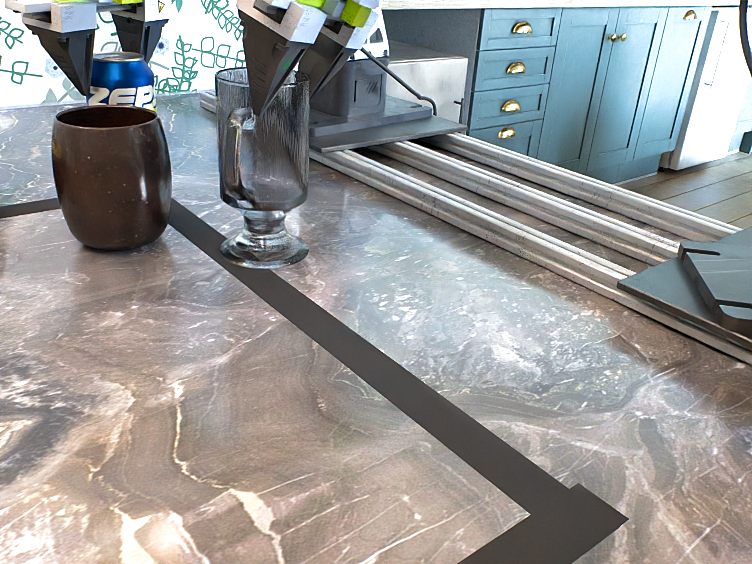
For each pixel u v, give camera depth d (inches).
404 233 24.23
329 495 12.75
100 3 23.74
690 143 144.35
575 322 19.23
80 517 11.92
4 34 34.62
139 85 24.89
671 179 145.08
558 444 14.46
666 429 15.15
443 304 19.70
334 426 14.53
